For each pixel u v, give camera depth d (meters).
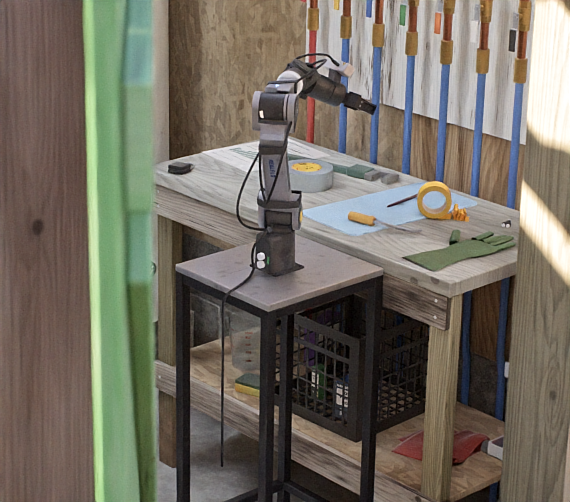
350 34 4.414
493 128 4.160
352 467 3.982
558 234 2.776
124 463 1.070
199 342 5.346
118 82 0.980
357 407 4.041
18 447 2.025
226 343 4.644
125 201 1.014
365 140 4.549
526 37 3.960
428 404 3.757
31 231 1.949
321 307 4.350
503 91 4.108
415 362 4.161
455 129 4.285
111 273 1.021
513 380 2.930
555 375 2.852
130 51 1.058
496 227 3.927
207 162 4.379
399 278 3.710
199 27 4.986
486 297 4.335
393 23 4.342
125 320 1.109
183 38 5.057
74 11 1.905
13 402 2.001
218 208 4.152
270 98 3.462
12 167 1.905
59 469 2.081
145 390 1.339
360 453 4.024
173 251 4.378
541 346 2.861
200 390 4.386
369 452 3.845
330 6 4.508
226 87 4.953
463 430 4.139
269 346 3.516
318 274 3.656
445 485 3.799
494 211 4.039
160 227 4.389
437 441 3.762
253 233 4.068
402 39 4.330
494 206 4.075
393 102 4.407
